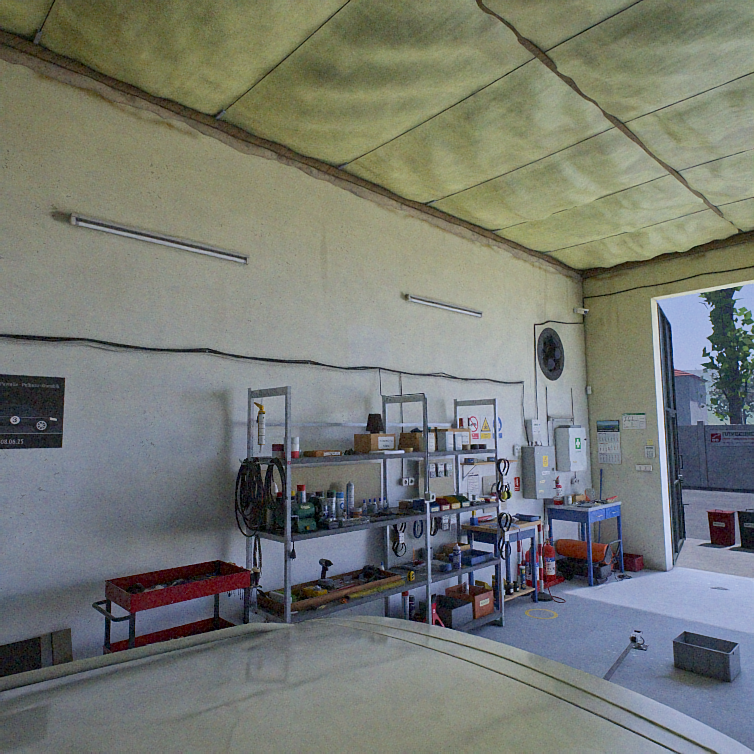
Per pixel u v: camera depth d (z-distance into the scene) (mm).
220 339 4037
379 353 5147
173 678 1025
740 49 3269
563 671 1065
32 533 3137
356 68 3442
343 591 4032
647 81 3567
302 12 2986
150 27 3041
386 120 3941
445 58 3386
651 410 7327
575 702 943
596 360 7916
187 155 3969
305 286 4611
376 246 5228
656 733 866
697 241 6612
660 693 3814
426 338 5625
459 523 5591
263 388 4256
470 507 4958
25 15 3062
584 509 6561
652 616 5389
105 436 3444
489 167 4678
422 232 5710
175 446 3745
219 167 4140
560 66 3542
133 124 3716
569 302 7818
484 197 5392
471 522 5685
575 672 1065
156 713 868
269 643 1240
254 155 4362
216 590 3261
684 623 5184
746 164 4790
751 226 6202
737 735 3281
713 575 6872
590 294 8038
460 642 1207
